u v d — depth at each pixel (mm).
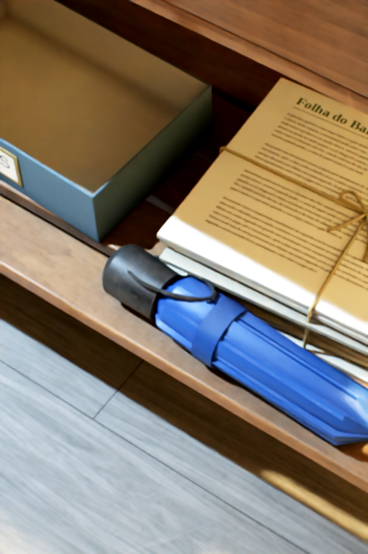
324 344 1055
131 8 1300
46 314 1371
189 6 684
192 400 1308
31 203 1169
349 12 615
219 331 1027
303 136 1117
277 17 649
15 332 1359
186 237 1062
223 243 1057
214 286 1090
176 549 1219
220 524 1232
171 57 1260
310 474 1258
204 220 1071
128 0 1306
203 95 1153
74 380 1325
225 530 1229
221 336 1028
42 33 1276
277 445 1277
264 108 1136
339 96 667
